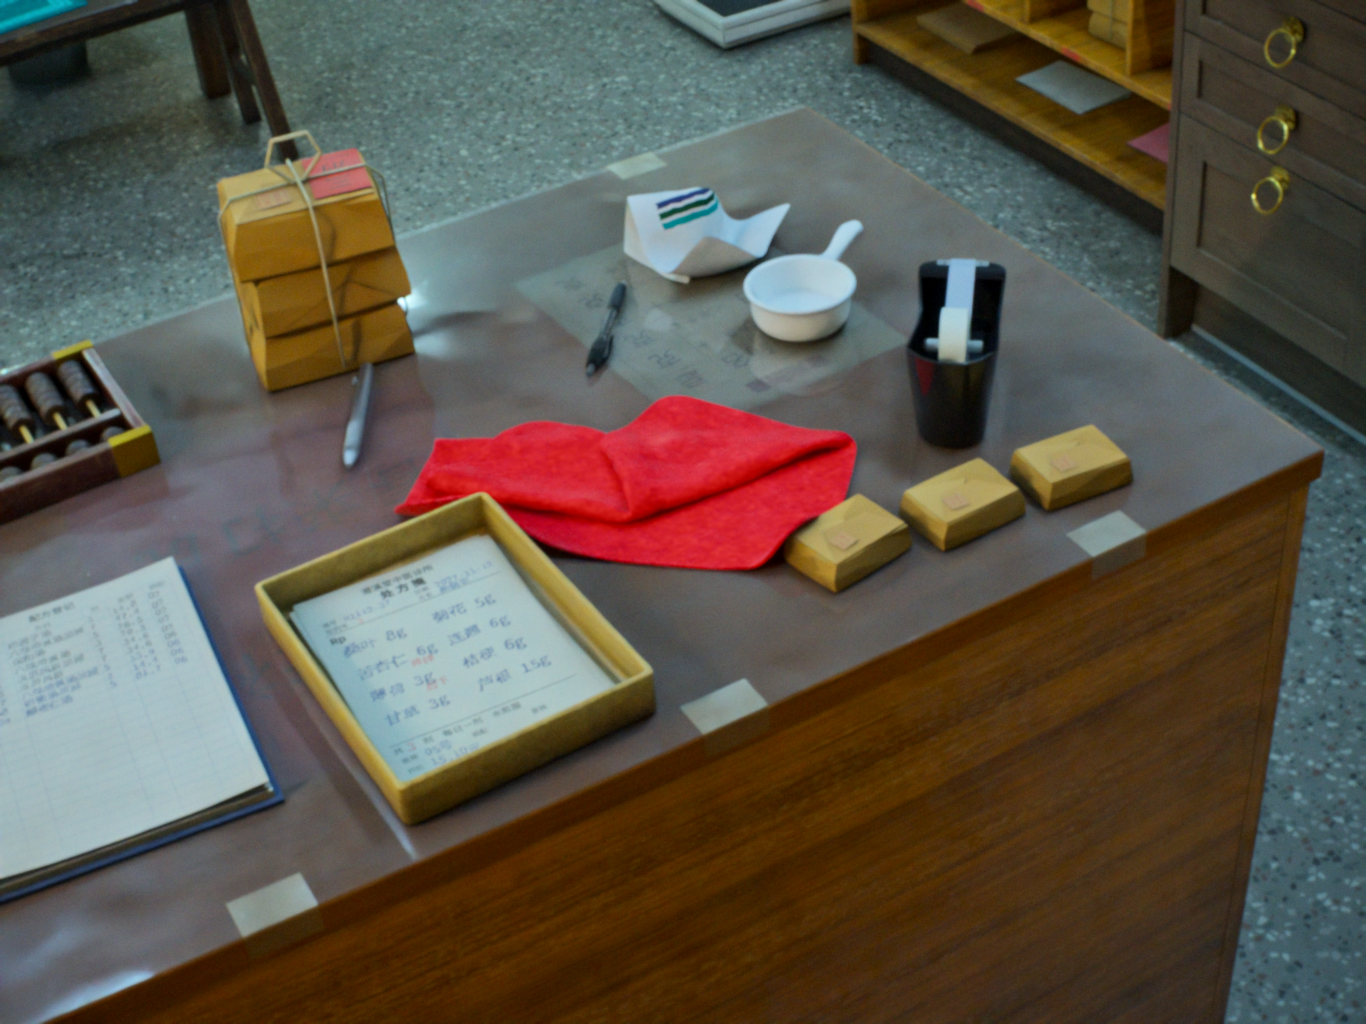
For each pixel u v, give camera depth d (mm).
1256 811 1646
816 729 1291
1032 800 1461
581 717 1218
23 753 1245
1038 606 1342
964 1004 1562
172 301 3676
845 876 1390
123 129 4325
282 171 1575
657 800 1248
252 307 1563
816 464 1452
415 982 1221
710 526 1402
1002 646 1347
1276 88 2827
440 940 1213
